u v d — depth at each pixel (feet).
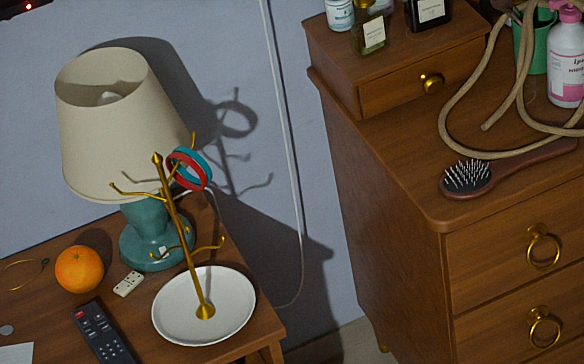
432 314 6.602
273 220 7.460
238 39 6.532
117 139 5.743
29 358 6.160
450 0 6.519
